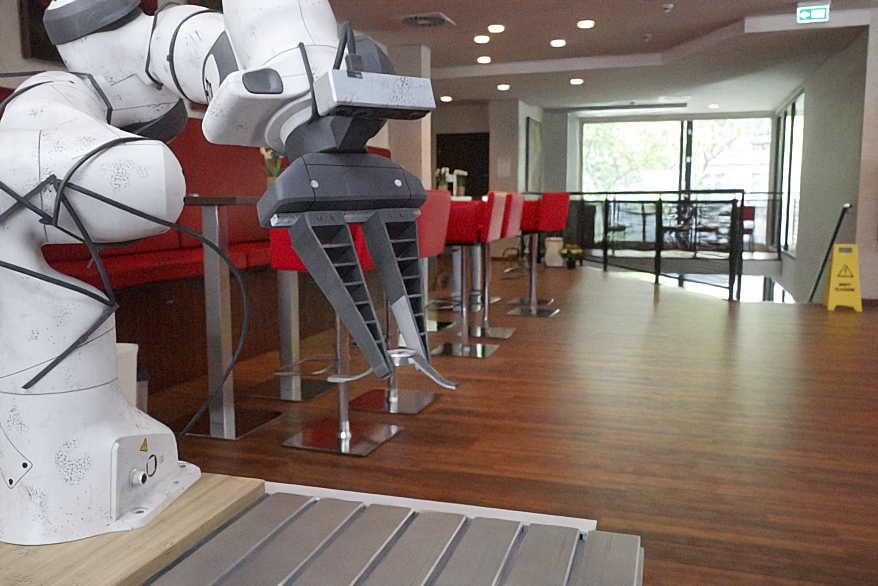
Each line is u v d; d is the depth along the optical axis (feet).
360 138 1.914
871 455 10.089
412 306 1.958
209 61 2.211
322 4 2.056
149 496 2.630
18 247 2.279
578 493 8.829
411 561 2.342
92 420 2.415
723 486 9.026
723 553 7.329
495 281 31.275
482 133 42.237
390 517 2.665
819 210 30.599
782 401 12.768
